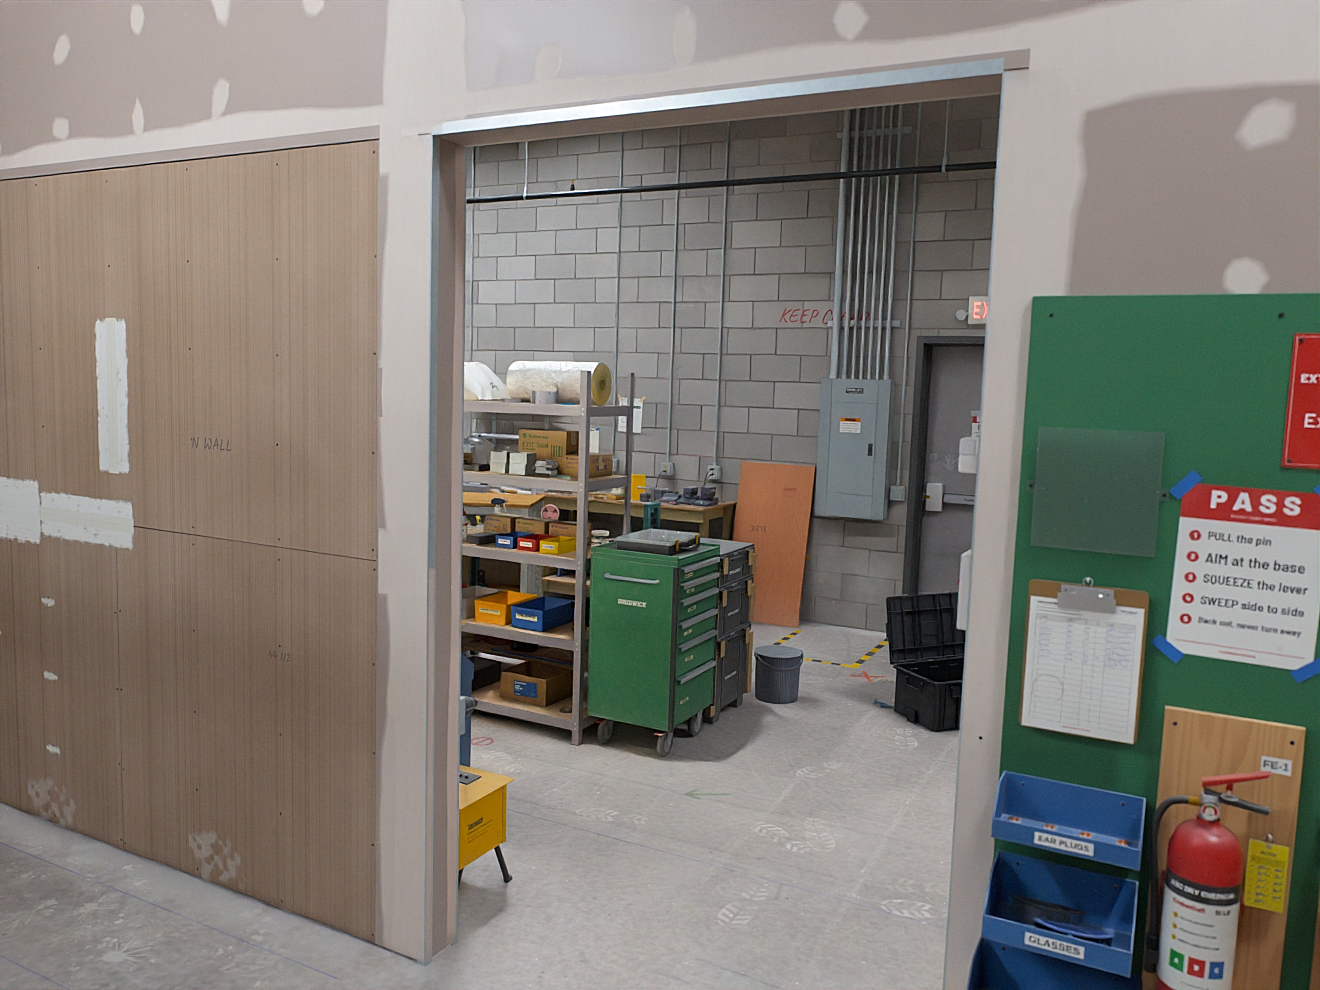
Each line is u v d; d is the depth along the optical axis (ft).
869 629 24.592
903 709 18.054
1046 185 6.773
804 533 24.767
